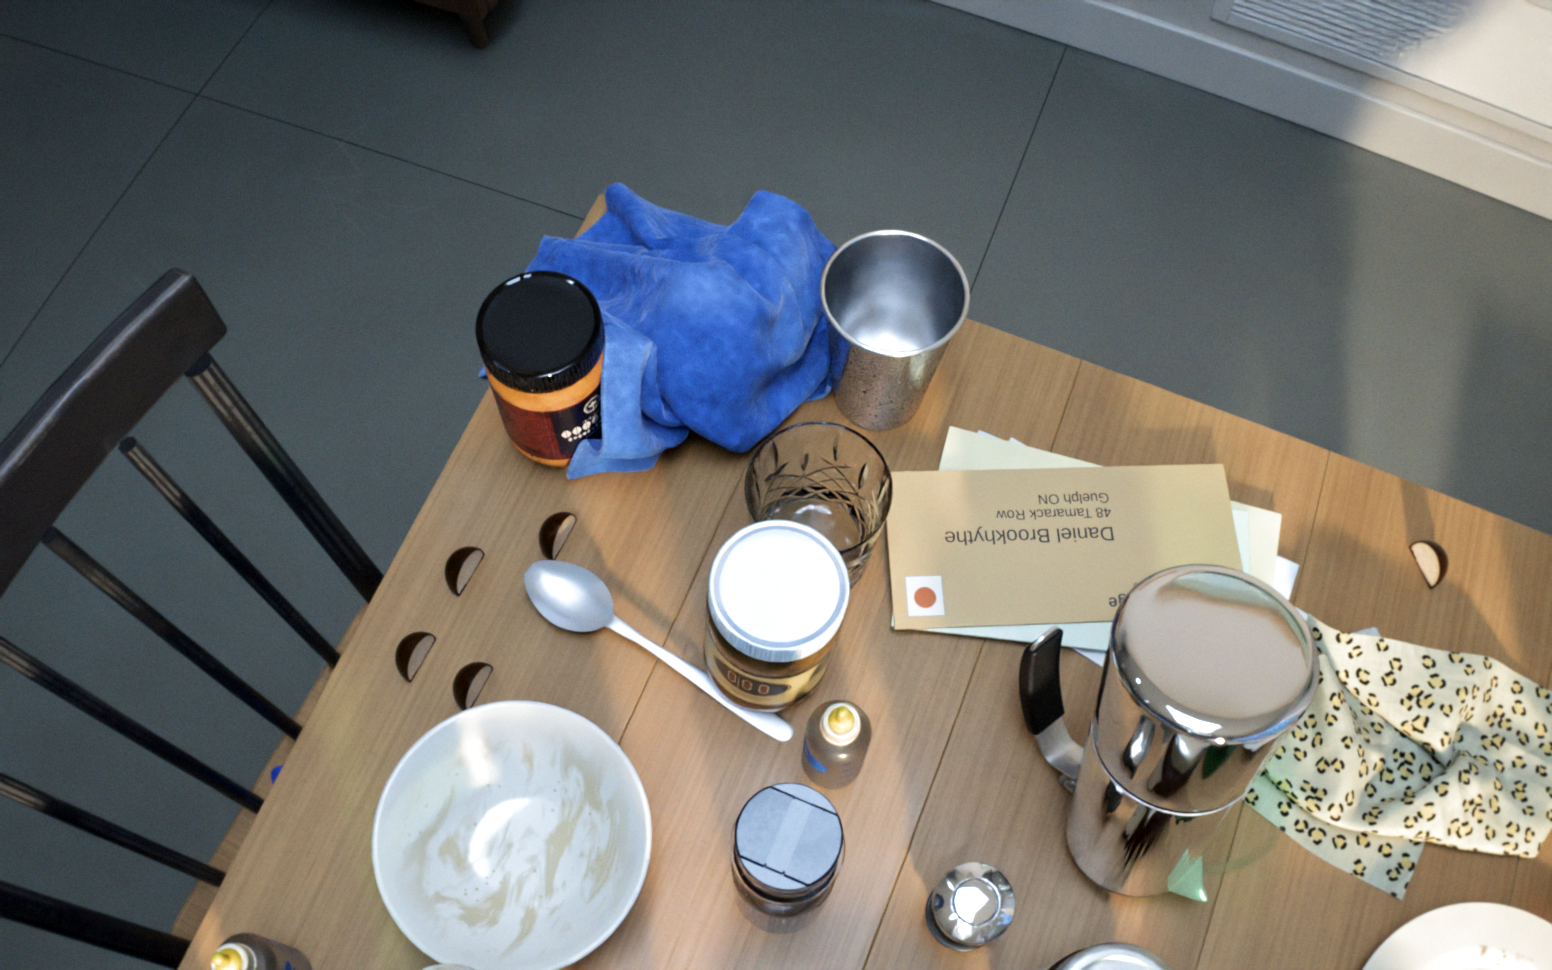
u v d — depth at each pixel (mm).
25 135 1919
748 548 696
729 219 1860
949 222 1865
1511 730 795
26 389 1732
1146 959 637
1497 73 1731
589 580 822
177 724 1544
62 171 1889
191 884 1466
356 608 1611
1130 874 706
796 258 859
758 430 843
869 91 1964
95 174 1887
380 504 1670
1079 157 1920
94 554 1633
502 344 755
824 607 685
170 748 929
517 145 1911
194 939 732
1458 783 755
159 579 1621
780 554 696
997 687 805
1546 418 1754
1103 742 646
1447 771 761
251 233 1842
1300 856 763
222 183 1879
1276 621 611
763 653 681
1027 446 867
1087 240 1857
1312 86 1882
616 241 933
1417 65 1780
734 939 741
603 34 2004
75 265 1818
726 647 701
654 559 837
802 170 1898
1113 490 850
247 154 1902
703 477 861
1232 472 869
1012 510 843
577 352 754
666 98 1951
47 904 835
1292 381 1768
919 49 2002
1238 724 577
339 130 1921
